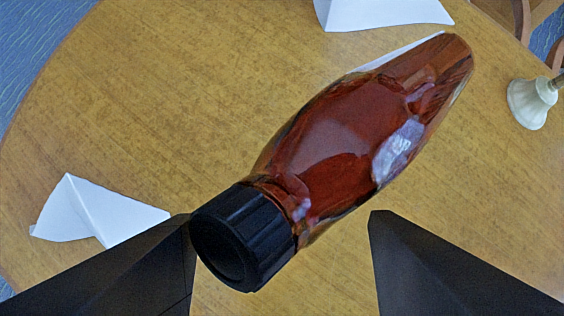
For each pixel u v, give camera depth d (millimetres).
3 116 1164
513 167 413
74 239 352
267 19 449
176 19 444
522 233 390
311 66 433
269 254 98
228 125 407
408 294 77
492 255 381
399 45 450
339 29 443
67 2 1324
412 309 73
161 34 437
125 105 408
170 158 394
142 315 72
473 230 388
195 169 392
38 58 1241
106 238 204
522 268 377
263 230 99
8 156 381
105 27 438
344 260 374
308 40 443
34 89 409
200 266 364
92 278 61
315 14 455
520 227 392
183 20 444
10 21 1291
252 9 453
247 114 412
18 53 1245
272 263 100
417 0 401
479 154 415
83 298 52
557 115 441
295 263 371
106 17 443
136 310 69
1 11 1306
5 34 1271
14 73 1218
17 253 349
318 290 364
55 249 356
